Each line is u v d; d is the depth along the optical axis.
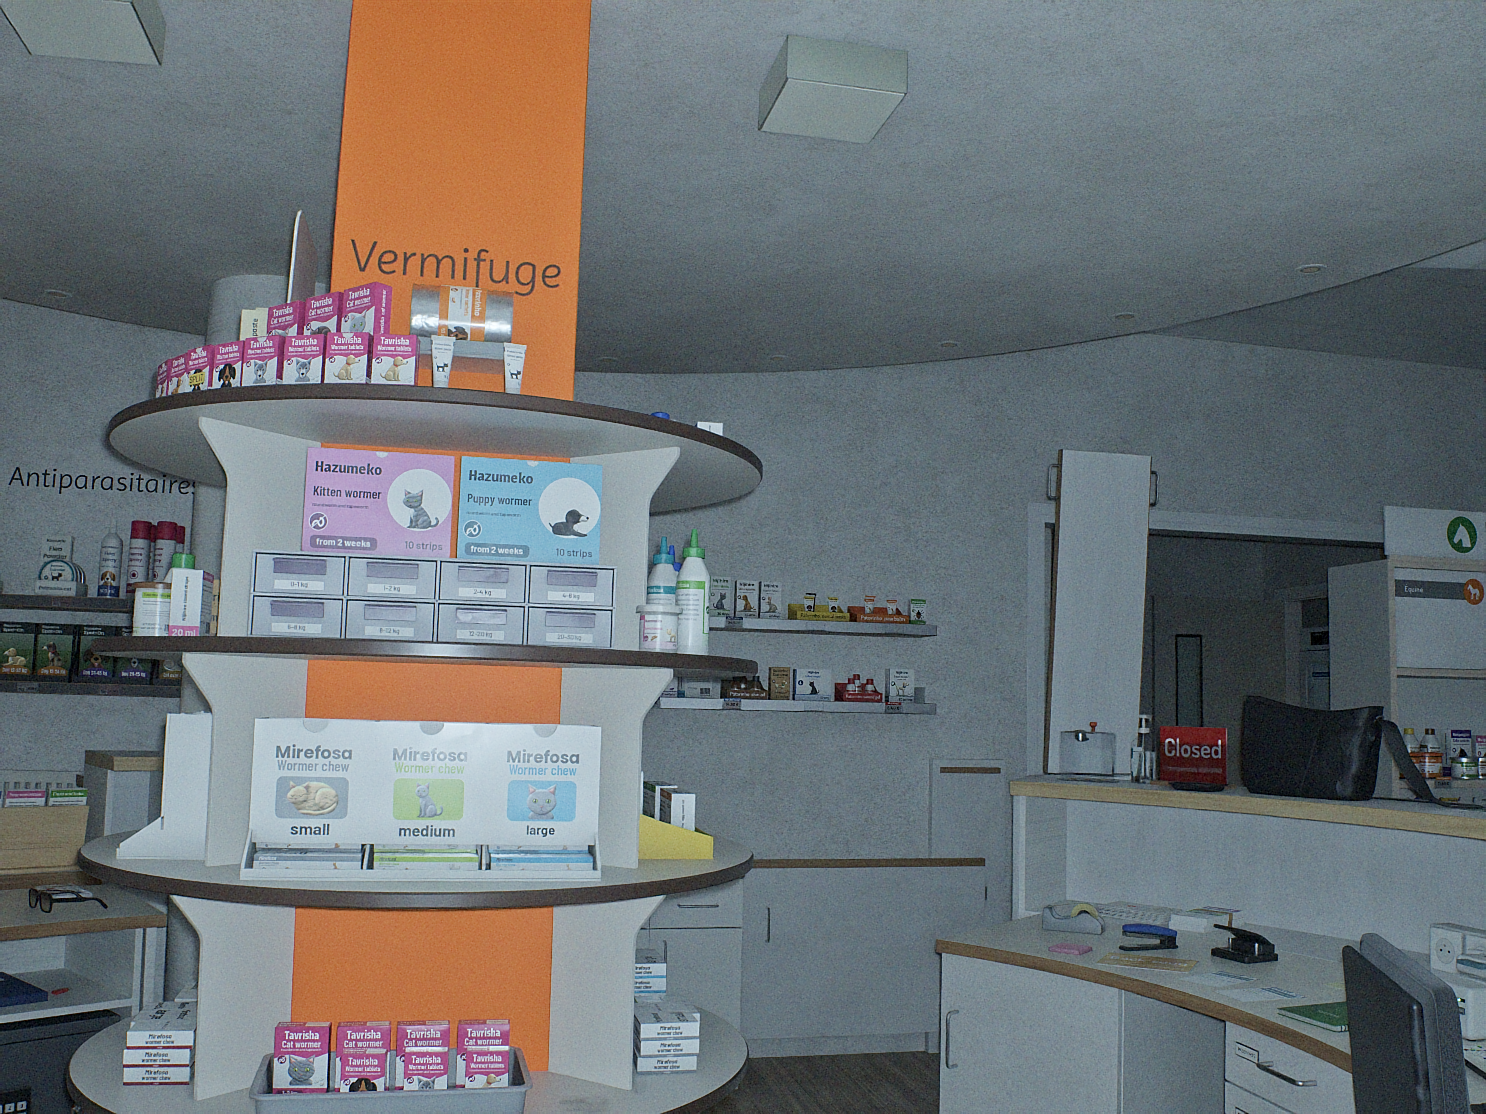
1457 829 2.542
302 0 2.067
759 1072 4.503
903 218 2.977
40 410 4.376
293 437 1.796
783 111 2.254
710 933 4.311
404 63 1.919
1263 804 3.021
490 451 1.876
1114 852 3.710
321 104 2.446
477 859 1.636
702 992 4.286
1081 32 2.118
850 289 3.504
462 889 1.539
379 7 1.919
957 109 2.416
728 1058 1.915
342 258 1.871
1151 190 2.766
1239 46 2.141
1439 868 2.964
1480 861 2.867
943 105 2.401
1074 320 3.726
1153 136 2.501
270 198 2.926
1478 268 4.412
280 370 1.641
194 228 3.124
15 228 3.129
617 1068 1.756
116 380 4.441
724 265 3.334
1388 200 2.765
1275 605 8.411
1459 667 4.375
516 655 1.566
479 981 1.815
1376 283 4.615
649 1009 1.911
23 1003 2.991
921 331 3.882
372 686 1.823
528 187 1.942
